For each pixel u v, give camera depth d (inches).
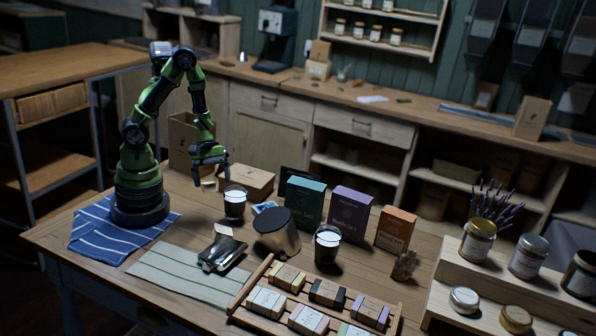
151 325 39.65
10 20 164.83
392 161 117.59
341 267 45.63
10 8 145.89
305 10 115.72
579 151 85.02
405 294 43.02
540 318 38.30
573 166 102.24
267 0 119.35
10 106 67.66
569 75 83.85
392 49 105.78
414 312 40.83
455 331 39.21
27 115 70.79
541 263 37.89
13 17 165.51
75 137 139.88
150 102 43.90
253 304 36.96
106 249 43.35
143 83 126.23
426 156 112.95
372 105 96.85
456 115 97.62
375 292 42.72
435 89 108.99
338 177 127.38
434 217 109.47
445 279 41.10
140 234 46.34
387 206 48.78
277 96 107.95
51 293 77.92
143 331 62.52
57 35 155.93
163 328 40.60
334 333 36.18
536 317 38.36
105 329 72.25
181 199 54.08
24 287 78.45
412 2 103.53
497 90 102.93
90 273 40.47
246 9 123.10
